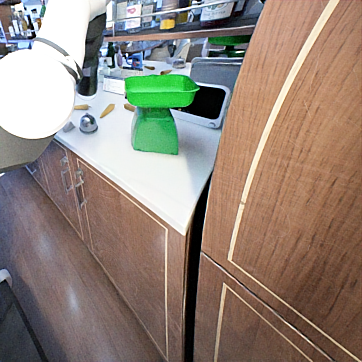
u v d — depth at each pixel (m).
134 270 0.693
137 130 0.556
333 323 0.302
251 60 0.232
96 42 0.403
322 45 0.199
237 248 0.350
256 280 0.351
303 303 0.316
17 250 1.197
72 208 1.007
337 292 0.281
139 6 0.785
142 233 0.560
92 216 0.821
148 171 0.518
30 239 1.234
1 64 0.131
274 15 0.210
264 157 0.263
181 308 0.556
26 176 1.705
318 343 0.328
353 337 0.294
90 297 0.981
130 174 0.516
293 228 0.279
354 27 0.187
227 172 0.304
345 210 0.239
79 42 0.210
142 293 0.710
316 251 0.274
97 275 1.040
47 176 1.176
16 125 0.127
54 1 0.224
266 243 0.312
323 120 0.217
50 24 0.210
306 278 0.297
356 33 0.188
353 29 0.188
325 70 0.204
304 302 0.314
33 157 0.139
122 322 0.913
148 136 0.554
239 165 0.288
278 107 0.233
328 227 0.255
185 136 0.629
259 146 0.261
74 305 0.969
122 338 0.882
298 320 0.333
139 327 0.899
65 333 0.912
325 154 0.228
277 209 0.280
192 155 0.553
